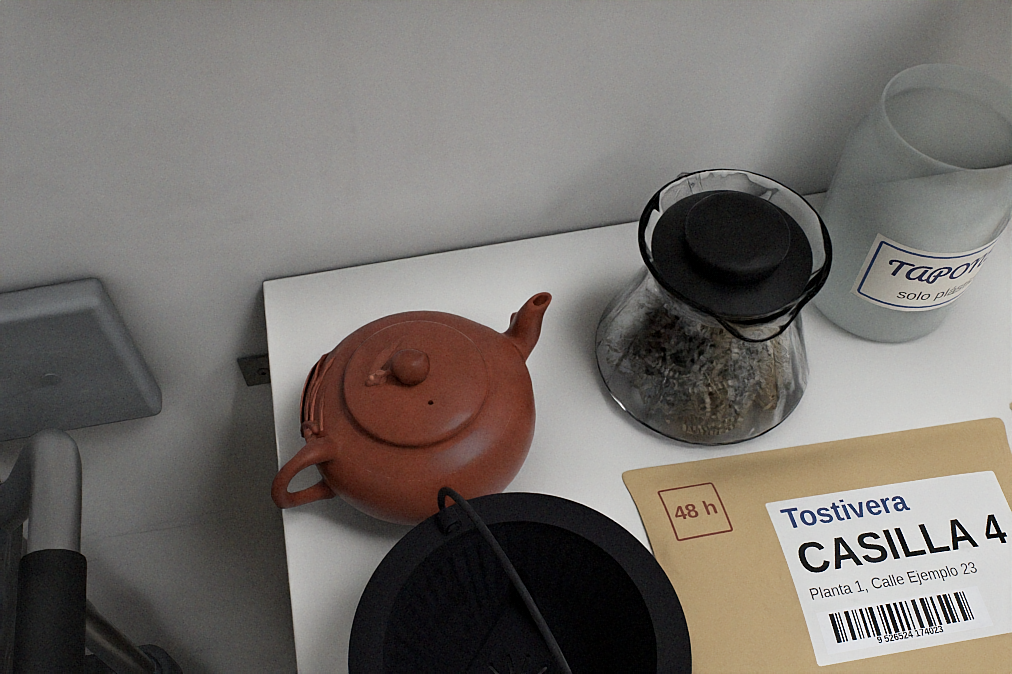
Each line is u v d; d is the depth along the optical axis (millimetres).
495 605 434
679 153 571
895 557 474
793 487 501
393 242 584
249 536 870
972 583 467
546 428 529
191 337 619
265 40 449
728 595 466
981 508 492
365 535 495
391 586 387
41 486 448
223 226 543
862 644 451
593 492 508
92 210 513
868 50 532
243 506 821
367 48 465
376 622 379
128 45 436
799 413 534
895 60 543
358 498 458
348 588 479
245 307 606
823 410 535
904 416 533
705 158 579
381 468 451
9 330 544
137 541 835
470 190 561
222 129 487
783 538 482
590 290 581
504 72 494
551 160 554
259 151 504
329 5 441
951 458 512
